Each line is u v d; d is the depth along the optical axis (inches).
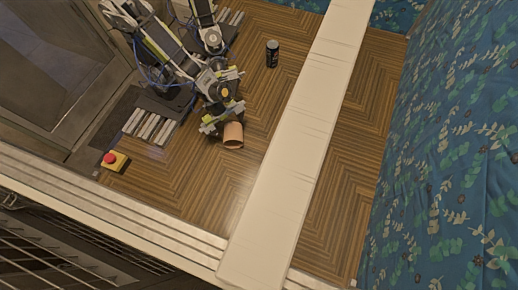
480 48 21.66
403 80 39.92
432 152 23.22
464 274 14.70
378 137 37.73
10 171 6.48
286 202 5.39
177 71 27.92
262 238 5.10
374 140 37.53
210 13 33.58
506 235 12.99
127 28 24.80
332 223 32.69
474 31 23.71
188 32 45.11
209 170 36.04
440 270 16.72
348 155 36.61
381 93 41.04
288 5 49.87
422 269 18.57
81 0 57.59
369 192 34.29
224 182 35.25
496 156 15.56
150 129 37.21
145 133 36.94
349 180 35.04
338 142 37.51
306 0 47.49
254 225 5.21
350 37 7.37
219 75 35.15
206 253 5.62
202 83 28.36
